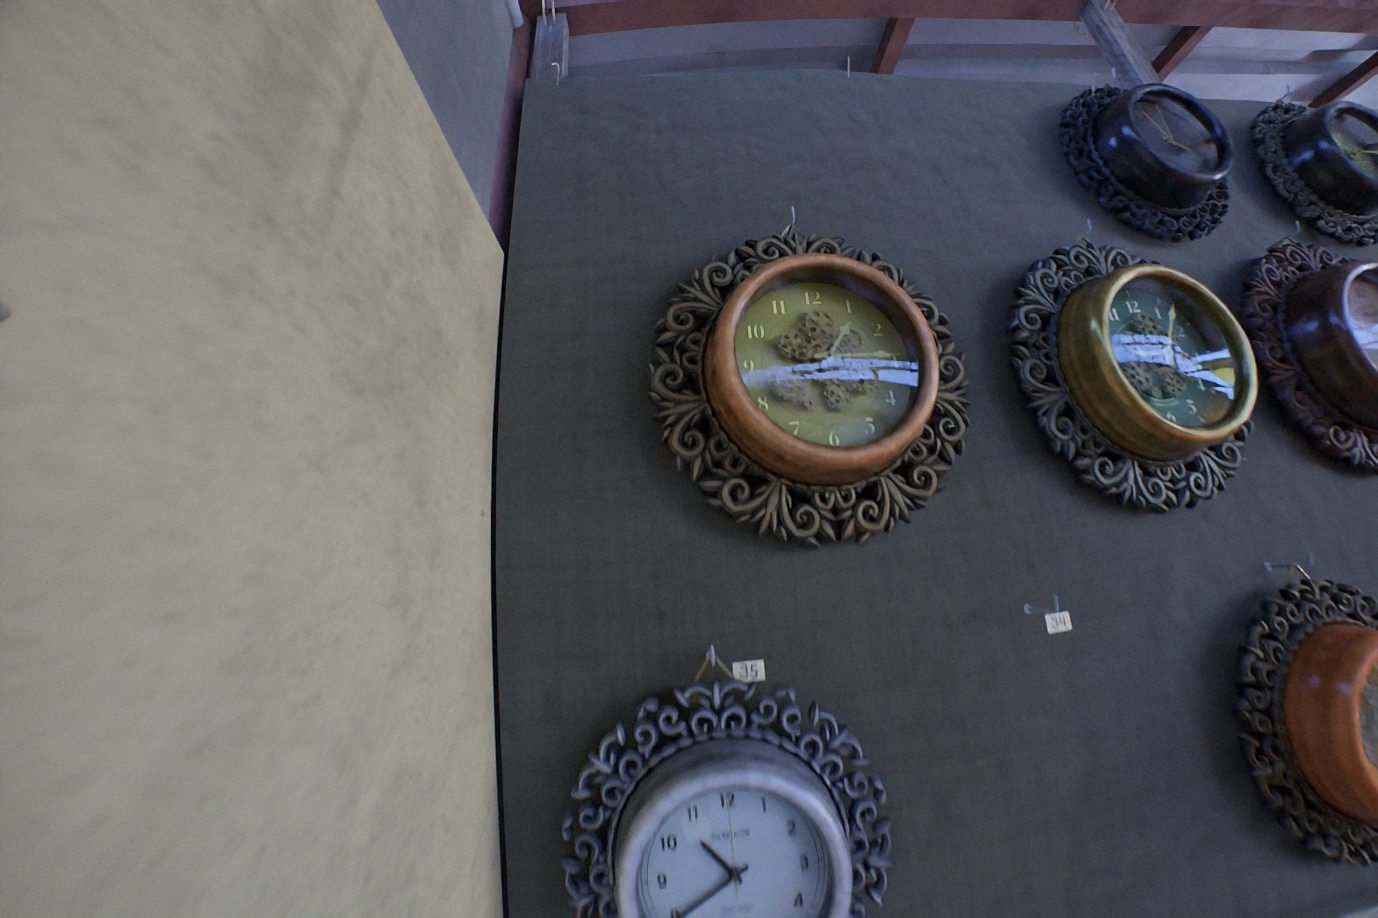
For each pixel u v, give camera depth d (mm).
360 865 213
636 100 623
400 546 292
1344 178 572
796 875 333
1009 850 390
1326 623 417
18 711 99
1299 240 616
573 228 556
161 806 129
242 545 173
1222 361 476
